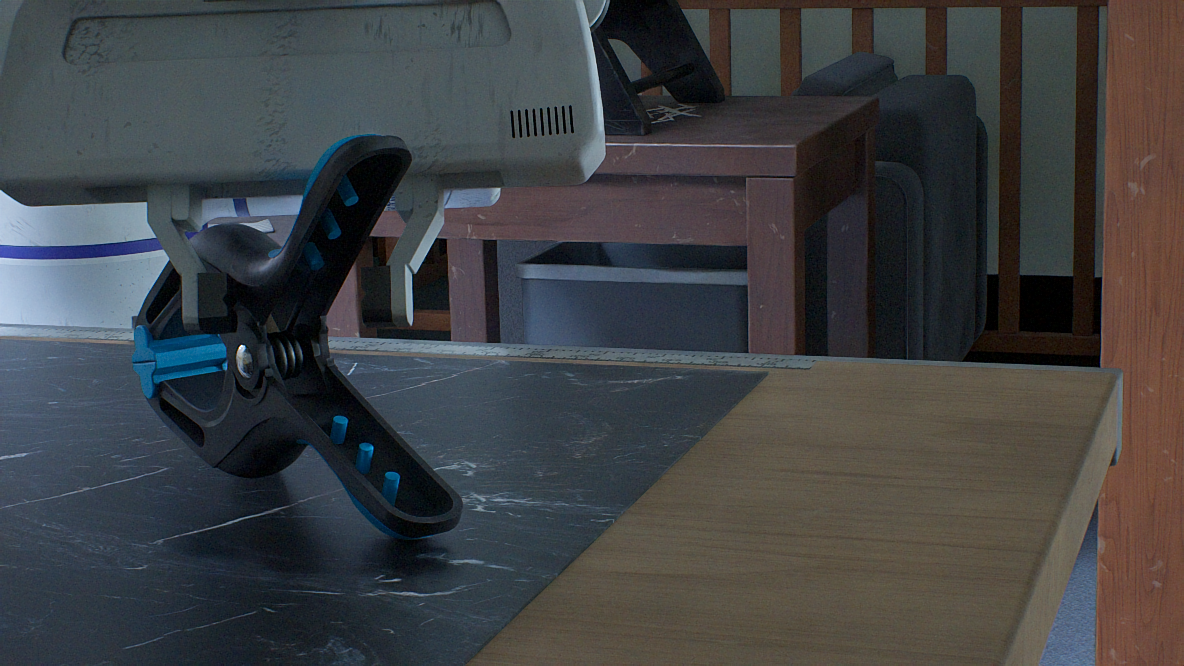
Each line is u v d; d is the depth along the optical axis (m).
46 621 0.629
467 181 0.746
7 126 0.722
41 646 0.609
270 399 0.731
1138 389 2.557
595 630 0.613
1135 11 2.474
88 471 0.785
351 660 0.592
